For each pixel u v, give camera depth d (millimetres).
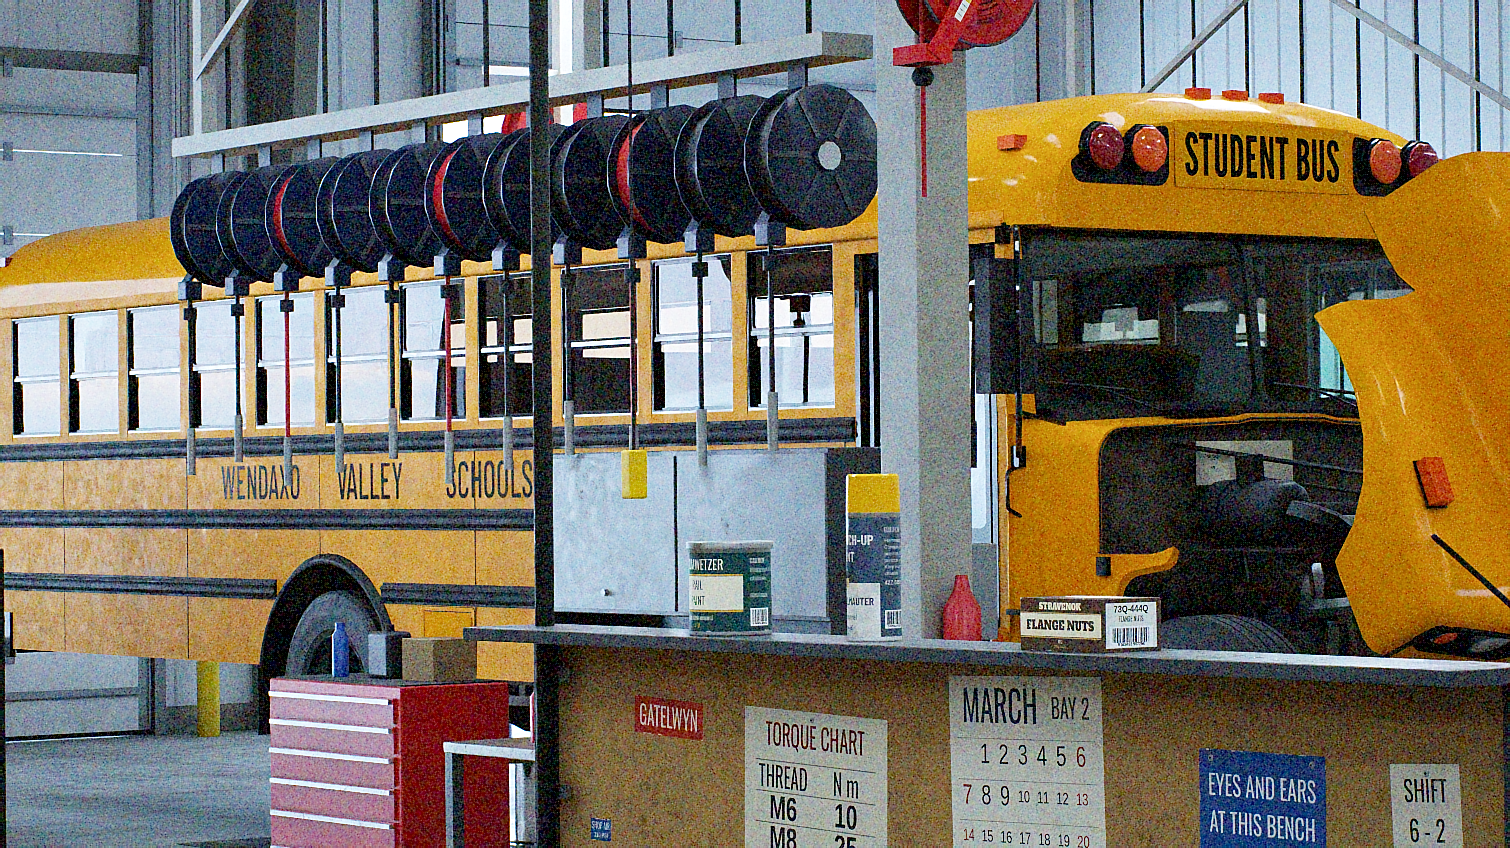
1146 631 4389
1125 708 4466
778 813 5004
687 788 5169
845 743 4890
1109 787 4488
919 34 12700
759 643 4818
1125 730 4466
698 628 4962
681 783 5180
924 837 4763
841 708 4898
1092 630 4360
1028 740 4603
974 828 4684
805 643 4742
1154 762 4426
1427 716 4083
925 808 4761
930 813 4753
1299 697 4237
